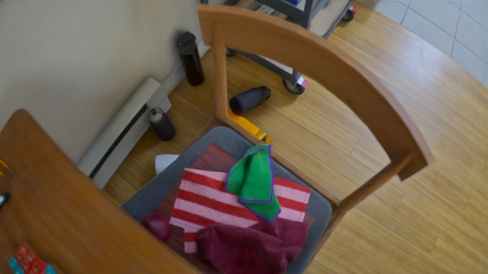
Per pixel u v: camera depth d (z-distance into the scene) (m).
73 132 0.890
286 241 0.642
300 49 0.506
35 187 0.398
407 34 1.441
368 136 1.229
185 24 1.134
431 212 1.100
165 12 0.987
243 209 0.676
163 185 0.701
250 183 0.681
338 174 1.172
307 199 0.679
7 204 0.385
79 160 0.986
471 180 1.142
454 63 1.380
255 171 0.689
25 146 0.424
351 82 0.481
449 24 1.490
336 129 1.242
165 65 1.177
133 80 1.047
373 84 0.440
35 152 0.420
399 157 0.459
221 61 0.609
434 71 1.356
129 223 0.382
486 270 0.976
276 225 0.651
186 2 1.054
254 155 0.706
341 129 1.241
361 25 1.453
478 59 1.400
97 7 0.712
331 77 0.512
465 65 1.379
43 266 0.343
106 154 1.105
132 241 0.373
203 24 0.531
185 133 1.241
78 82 0.804
